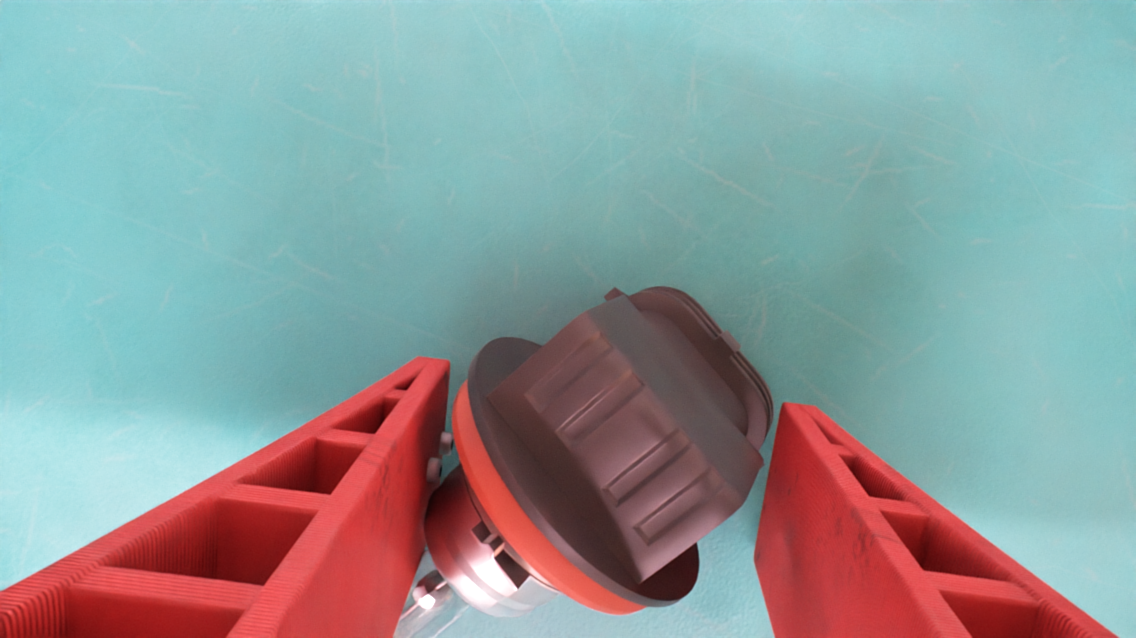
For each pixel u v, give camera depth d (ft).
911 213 0.403
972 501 0.384
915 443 0.387
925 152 0.407
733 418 0.331
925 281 0.398
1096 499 0.385
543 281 0.396
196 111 0.405
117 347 0.389
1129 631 0.377
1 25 0.410
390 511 0.262
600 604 0.283
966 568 0.240
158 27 0.411
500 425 0.282
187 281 0.394
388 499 0.257
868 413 0.389
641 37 0.413
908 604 0.208
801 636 0.288
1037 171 0.406
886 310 0.396
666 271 0.397
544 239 0.399
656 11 0.415
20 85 0.406
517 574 0.289
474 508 0.296
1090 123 0.410
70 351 0.388
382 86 0.408
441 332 0.392
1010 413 0.390
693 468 0.270
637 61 0.412
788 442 0.334
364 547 0.232
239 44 0.410
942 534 0.251
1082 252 0.401
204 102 0.406
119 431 0.384
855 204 0.403
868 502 0.260
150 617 0.173
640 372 0.278
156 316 0.391
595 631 0.374
